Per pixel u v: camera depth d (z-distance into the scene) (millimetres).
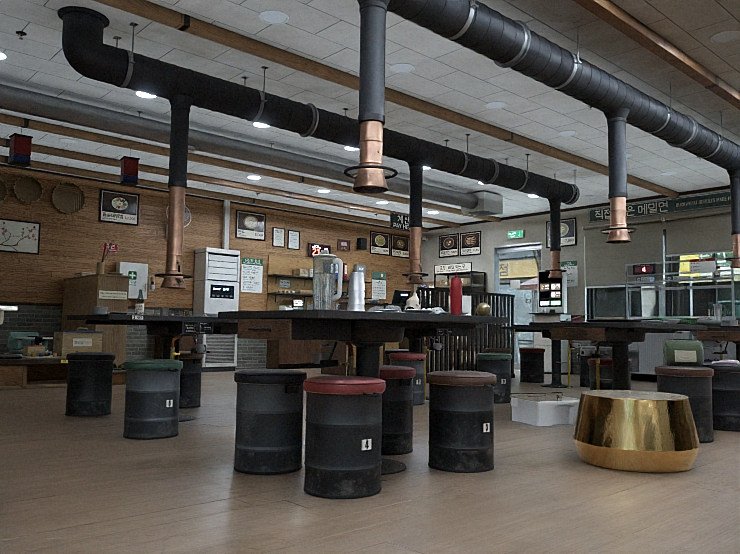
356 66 5142
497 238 11862
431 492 2635
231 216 10557
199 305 9838
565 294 10536
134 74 4504
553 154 7305
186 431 4103
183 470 2974
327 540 2015
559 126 6557
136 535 2035
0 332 8242
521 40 3959
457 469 3015
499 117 6309
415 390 5764
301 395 3055
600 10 4042
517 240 11540
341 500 2490
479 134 6862
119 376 7385
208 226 10270
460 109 6098
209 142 6668
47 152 7549
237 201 10558
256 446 2922
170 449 3484
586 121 6389
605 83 4638
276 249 11111
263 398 2936
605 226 10256
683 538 2088
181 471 2953
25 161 6492
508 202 10408
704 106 5924
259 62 5093
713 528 2201
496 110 6111
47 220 8681
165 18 4232
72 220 8900
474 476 2939
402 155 6309
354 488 2523
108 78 4442
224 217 10381
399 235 13091
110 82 4490
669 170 8239
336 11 4260
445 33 3679
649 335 9113
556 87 4447
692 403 3960
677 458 3057
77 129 6875
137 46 4835
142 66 4527
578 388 7780
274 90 5685
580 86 4498
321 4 4172
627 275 9863
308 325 2680
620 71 5163
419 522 2220
